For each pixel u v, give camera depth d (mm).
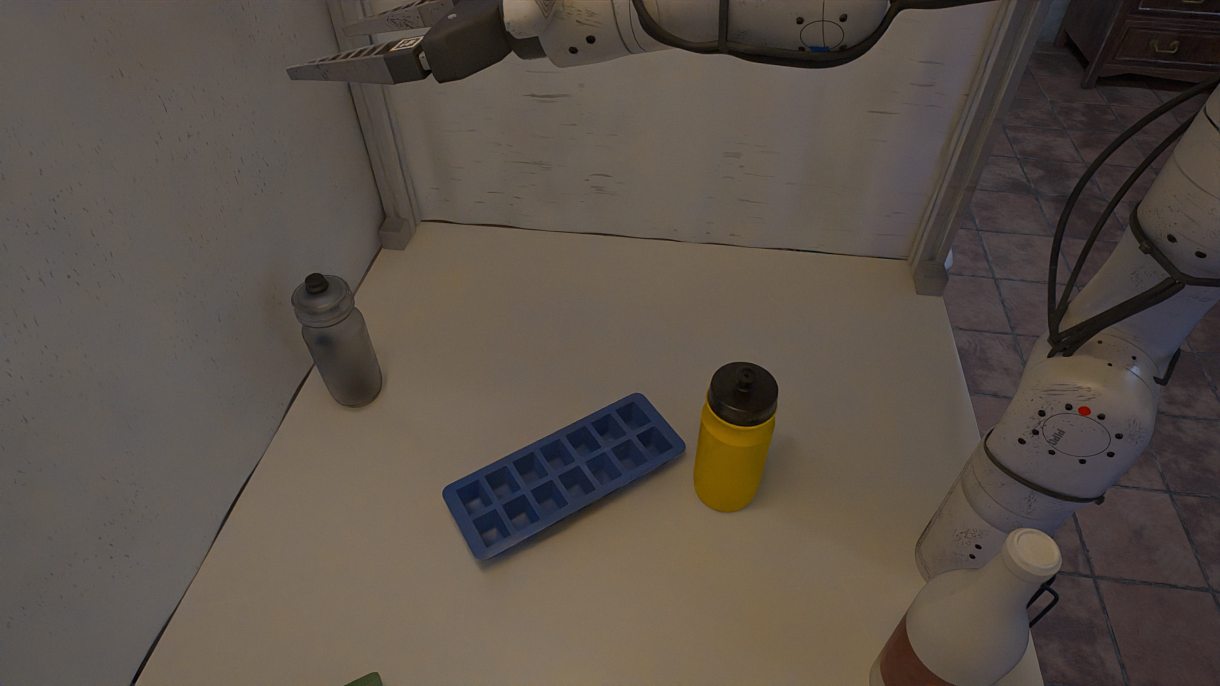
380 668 683
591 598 729
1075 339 502
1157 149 452
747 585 735
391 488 827
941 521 688
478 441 872
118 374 629
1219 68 2894
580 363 959
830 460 840
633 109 990
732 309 1026
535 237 1154
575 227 1155
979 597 494
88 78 563
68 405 574
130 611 668
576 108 1003
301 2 857
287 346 904
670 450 817
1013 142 2751
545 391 926
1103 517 1606
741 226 1100
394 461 854
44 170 533
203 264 727
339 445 872
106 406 616
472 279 1085
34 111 518
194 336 721
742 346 974
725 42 407
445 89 1013
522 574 749
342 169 1002
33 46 510
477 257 1122
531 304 1043
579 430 846
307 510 808
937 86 897
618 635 702
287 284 886
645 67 942
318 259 954
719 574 744
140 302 645
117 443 631
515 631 707
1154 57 2909
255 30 773
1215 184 386
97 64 571
